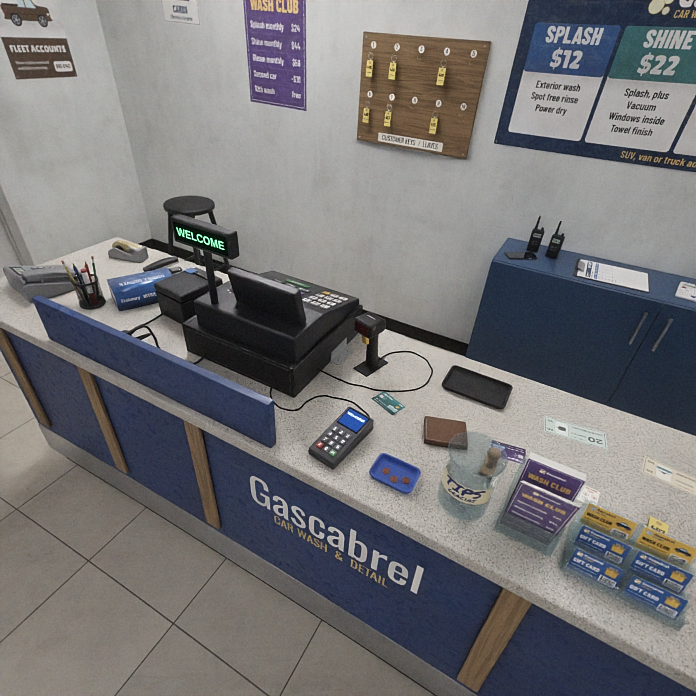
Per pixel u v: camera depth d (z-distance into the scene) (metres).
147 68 3.120
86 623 1.622
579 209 2.261
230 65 2.800
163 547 1.852
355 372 1.375
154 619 1.640
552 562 0.922
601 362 2.230
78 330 1.297
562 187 2.248
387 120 2.448
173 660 1.544
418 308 3.020
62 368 1.576
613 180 2.135
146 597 1.698
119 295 1.544
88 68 3.140
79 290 1.529
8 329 1.495
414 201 2.655
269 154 2.983
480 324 2.447
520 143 2.239
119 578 1.748
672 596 0.831
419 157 2.513
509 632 1.043
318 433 1.165
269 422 1.061
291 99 2.711
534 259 2.269
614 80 1.957
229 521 1.550
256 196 3.214
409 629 1.300
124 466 1.746
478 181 2.424
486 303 2.367
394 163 2.599
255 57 2.692
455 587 1.080
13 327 1.469
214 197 3.416
